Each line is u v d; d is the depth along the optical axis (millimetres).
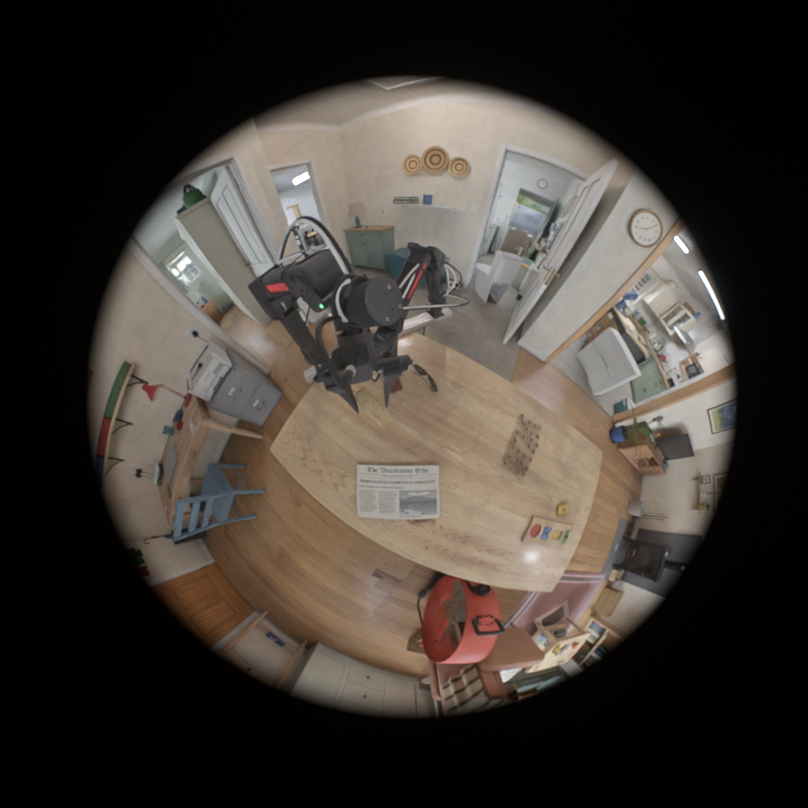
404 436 564
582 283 692
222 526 748
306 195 1825
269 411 1318
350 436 558
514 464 524
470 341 1693
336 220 1432
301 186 1476
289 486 1086
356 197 1216
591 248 426
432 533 435
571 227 442
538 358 1659
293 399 1398
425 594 722
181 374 512
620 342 964
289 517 972
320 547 895
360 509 456
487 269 1756
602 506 909
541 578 299
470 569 367
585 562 637
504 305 2028
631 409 1024
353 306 157
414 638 448
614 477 1028
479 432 572
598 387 1402
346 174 836
